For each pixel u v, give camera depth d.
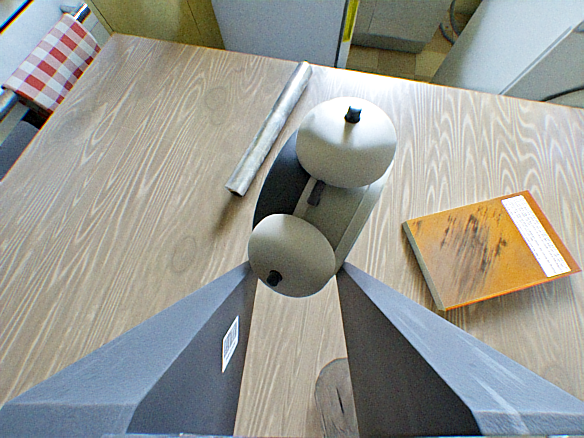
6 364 0.284
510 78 0.586
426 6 1.172
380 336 0.061
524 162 0.374
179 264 0.324
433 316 0.058
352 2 0.660
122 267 0.323
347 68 1.414
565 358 0.280
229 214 0.349
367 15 1.266
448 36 1.476
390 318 0.056
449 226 0.323
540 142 0.387
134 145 0.394
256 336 0.292
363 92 0.429
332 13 0.667
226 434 0.070
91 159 0.385
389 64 1.422
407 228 0.329
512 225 0.323
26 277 0.320
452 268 0.303
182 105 0.423
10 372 0.281
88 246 0.334
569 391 0.269
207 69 0.454
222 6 0.602
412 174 0.369
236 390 0.082
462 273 0.301
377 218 0.344
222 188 0.364
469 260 0.307
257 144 0.351
